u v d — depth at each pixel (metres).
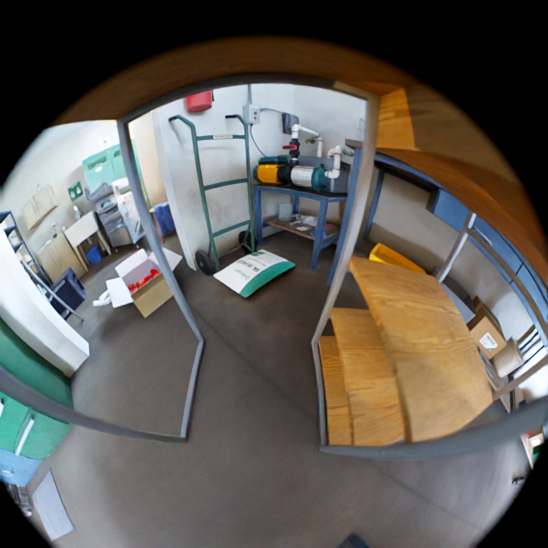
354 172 0.455
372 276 0.369
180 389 0.689
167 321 0.919
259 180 0.920
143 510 0.329
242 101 0.353
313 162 0.726
